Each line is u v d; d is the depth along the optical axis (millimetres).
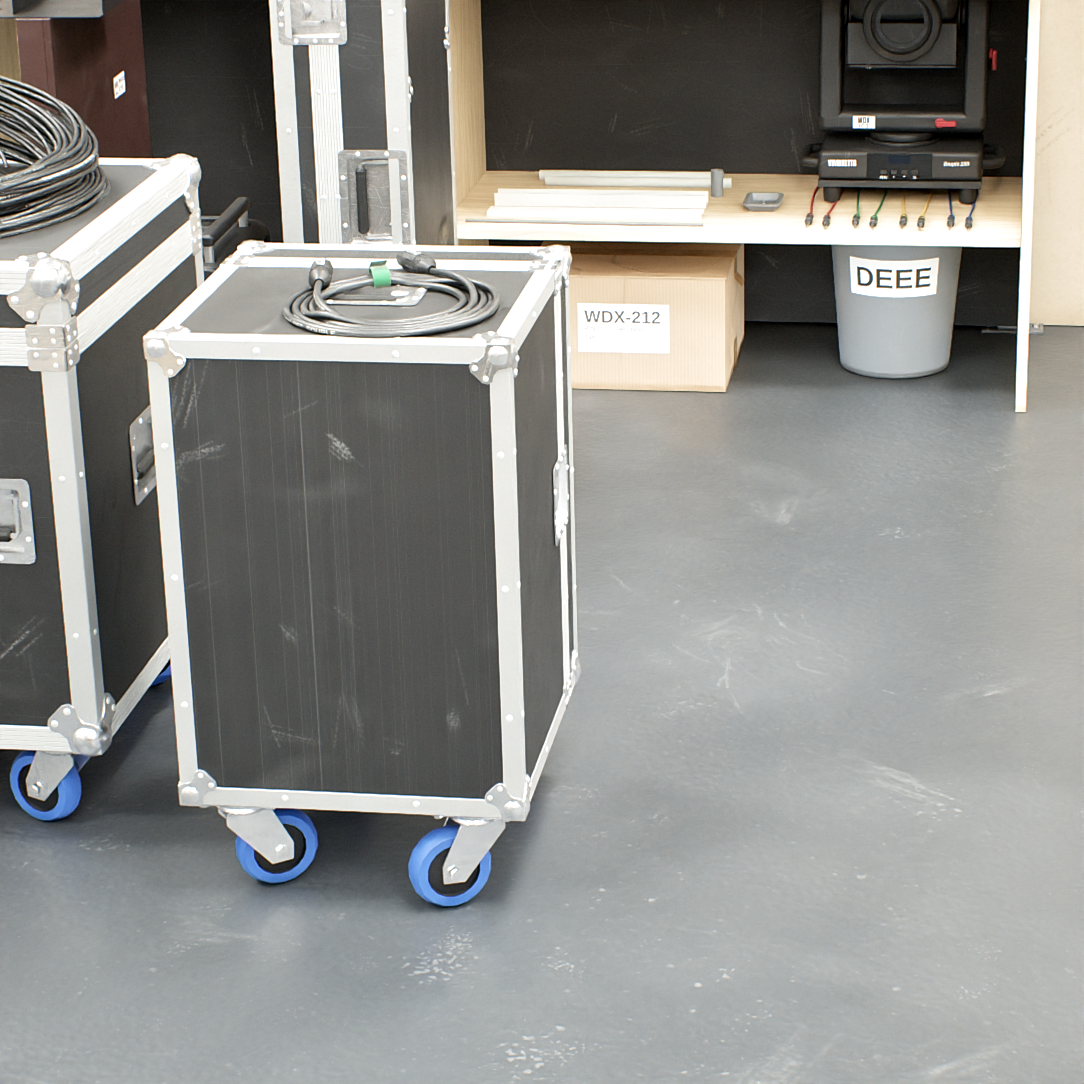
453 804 3234
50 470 3309
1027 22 5283
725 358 5177
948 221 5024
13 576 3366
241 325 3136
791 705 3833
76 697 3408
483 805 3228
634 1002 3081
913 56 5071
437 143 4599
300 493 3130
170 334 3096
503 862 3408
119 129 4901
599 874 3372
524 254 3404
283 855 3337
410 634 3169
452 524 3114
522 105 5497
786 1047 2983
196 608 3200
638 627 4114
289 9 4216
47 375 3266
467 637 3159
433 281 3260
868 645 4027
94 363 3363
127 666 3530
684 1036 3009
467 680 3178
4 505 3349
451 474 3094
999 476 4710
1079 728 3737
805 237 5009
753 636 4070
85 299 3323
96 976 3166
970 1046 2975
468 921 3268
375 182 4311
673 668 3965
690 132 5461
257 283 3306
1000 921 3235
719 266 5196
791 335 5542
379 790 3244
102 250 3376
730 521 4534
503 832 3486
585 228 5088
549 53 5452
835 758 3667
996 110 5350
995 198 5226
